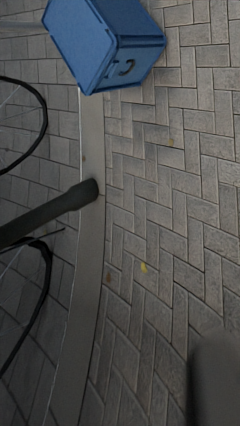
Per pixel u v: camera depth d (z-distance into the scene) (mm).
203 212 1506
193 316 1561
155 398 1701
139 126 1787
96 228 2074
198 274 1540
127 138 1867
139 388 1771
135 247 1834
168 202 1657
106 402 1911
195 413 68
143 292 1787
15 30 1752
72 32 1567
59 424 2122
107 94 1971
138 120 1792
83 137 2163
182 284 1607
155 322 1722
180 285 1621
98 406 1947
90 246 2109
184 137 1566
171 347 1653
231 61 1364
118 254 1931
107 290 1981
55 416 2152
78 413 2037
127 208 1877
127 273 1874
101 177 2041
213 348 75
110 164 1975
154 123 1713
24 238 2292
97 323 2016
